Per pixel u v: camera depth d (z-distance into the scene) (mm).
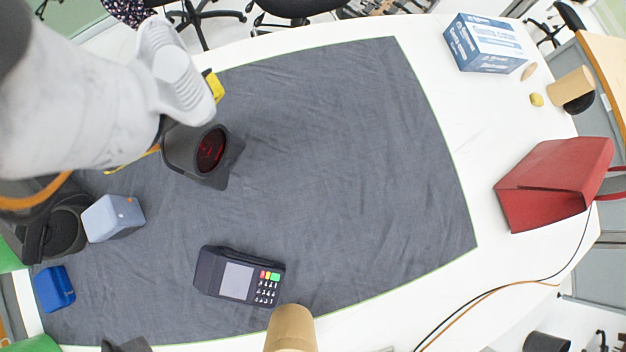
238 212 414
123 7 792
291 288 392
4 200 51
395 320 383
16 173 51
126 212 351
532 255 406
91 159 96
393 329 379
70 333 341
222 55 476
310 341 267
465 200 428
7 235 222
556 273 396
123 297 373
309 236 410
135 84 116
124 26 1388
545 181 304
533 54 528
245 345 369
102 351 322
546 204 306
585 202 216
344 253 405
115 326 358
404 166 437
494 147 454
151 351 351
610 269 649
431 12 1464
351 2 1271
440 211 423
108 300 369
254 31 1020
